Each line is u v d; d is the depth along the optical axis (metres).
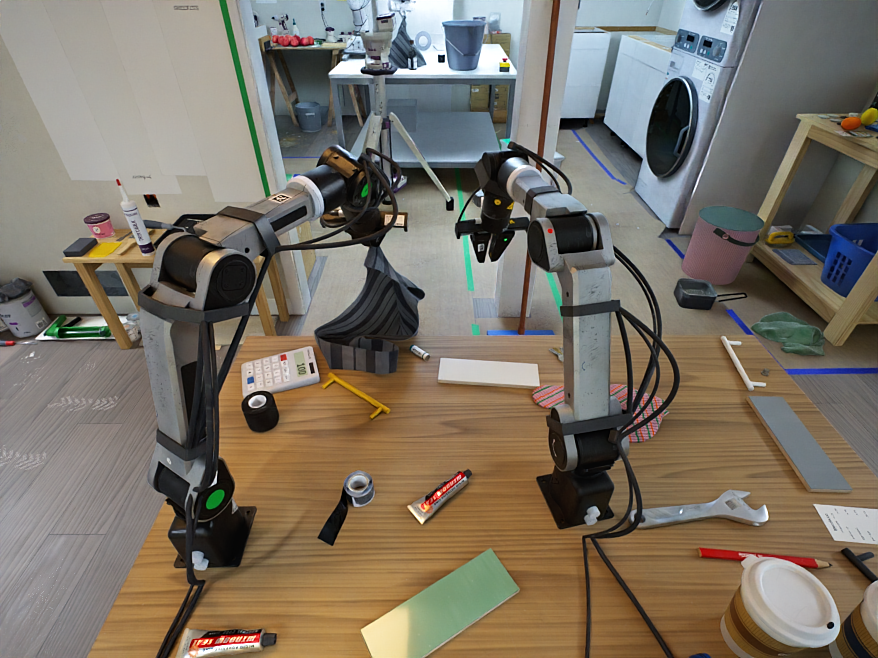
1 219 2.054
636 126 4.024
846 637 0.529
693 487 0.735
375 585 0.620
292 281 2.244
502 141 3.323
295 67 5.180
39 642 1.226
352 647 0.564
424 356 0.962
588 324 0.585
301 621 0.586
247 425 0.835
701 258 2.547
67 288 2.367
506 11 4.862
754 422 0.839
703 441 0.806
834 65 2.446
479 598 0.598
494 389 0.905
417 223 3.198
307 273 2.623
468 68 3.222
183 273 0.491
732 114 2.596
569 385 0.622
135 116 1.789
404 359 0.974
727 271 2.526
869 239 2.307
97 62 1.675
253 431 0.824
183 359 0.499
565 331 0.611
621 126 4.344
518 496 0.723
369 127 3.047
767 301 2.455
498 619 0.587
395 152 3.673
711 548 0.658
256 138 1.828
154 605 0.601
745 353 0.987
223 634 0.557
